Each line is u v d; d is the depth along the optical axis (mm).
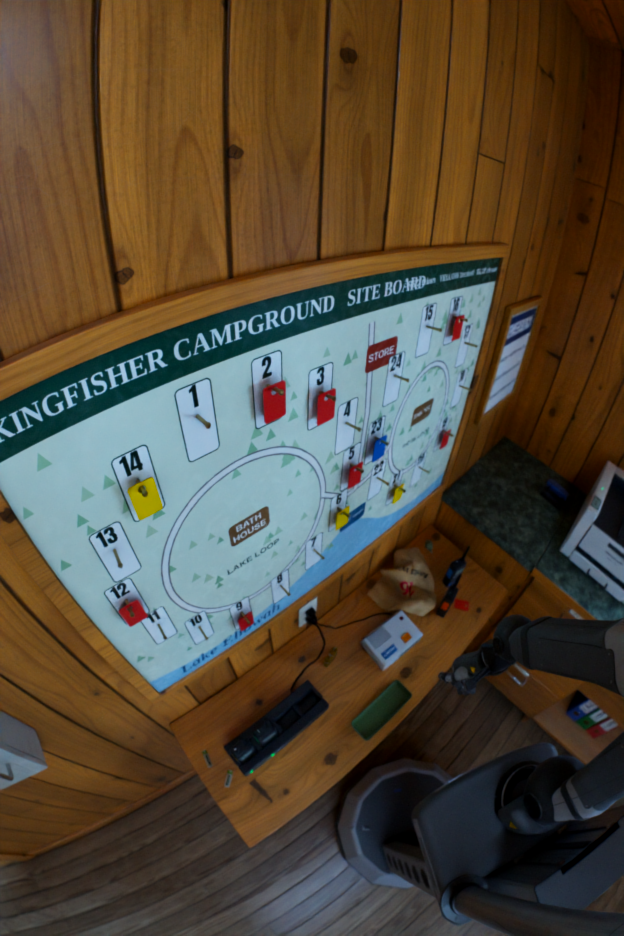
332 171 426
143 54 212
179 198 328
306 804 759
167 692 755
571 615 1081
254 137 338
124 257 324
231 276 421
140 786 1035
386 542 1245
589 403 1278
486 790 464
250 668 1046
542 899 221
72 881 758
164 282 369
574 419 1360
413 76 401
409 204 545
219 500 581
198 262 383
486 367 1109
